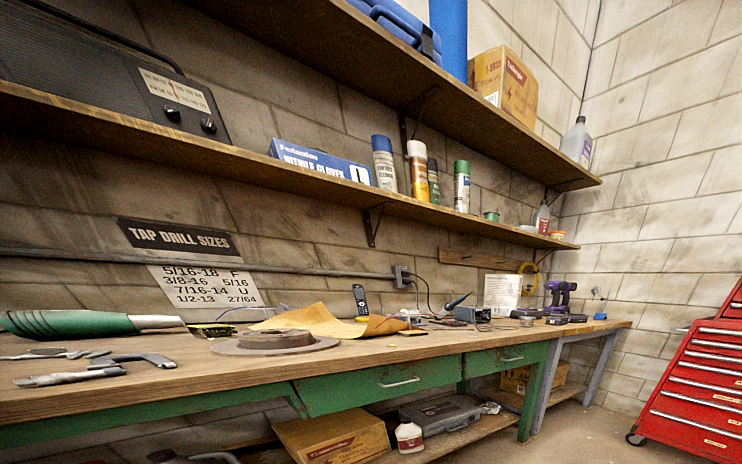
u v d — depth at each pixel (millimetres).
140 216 669
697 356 1085
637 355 1712
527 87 941
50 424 357
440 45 716
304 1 554
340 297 1067
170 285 756
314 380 548
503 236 1326
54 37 441
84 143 559
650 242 1413
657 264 1434
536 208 1510
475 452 1429
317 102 769
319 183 724
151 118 535
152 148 567
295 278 940
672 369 1193
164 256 723
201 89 562
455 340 759
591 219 1554
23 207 570
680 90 1122
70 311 551
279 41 651
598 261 1626
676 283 1414
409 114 905
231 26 618
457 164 963
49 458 770
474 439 1237
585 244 1638
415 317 988
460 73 820
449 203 1166
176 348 540
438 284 1333
